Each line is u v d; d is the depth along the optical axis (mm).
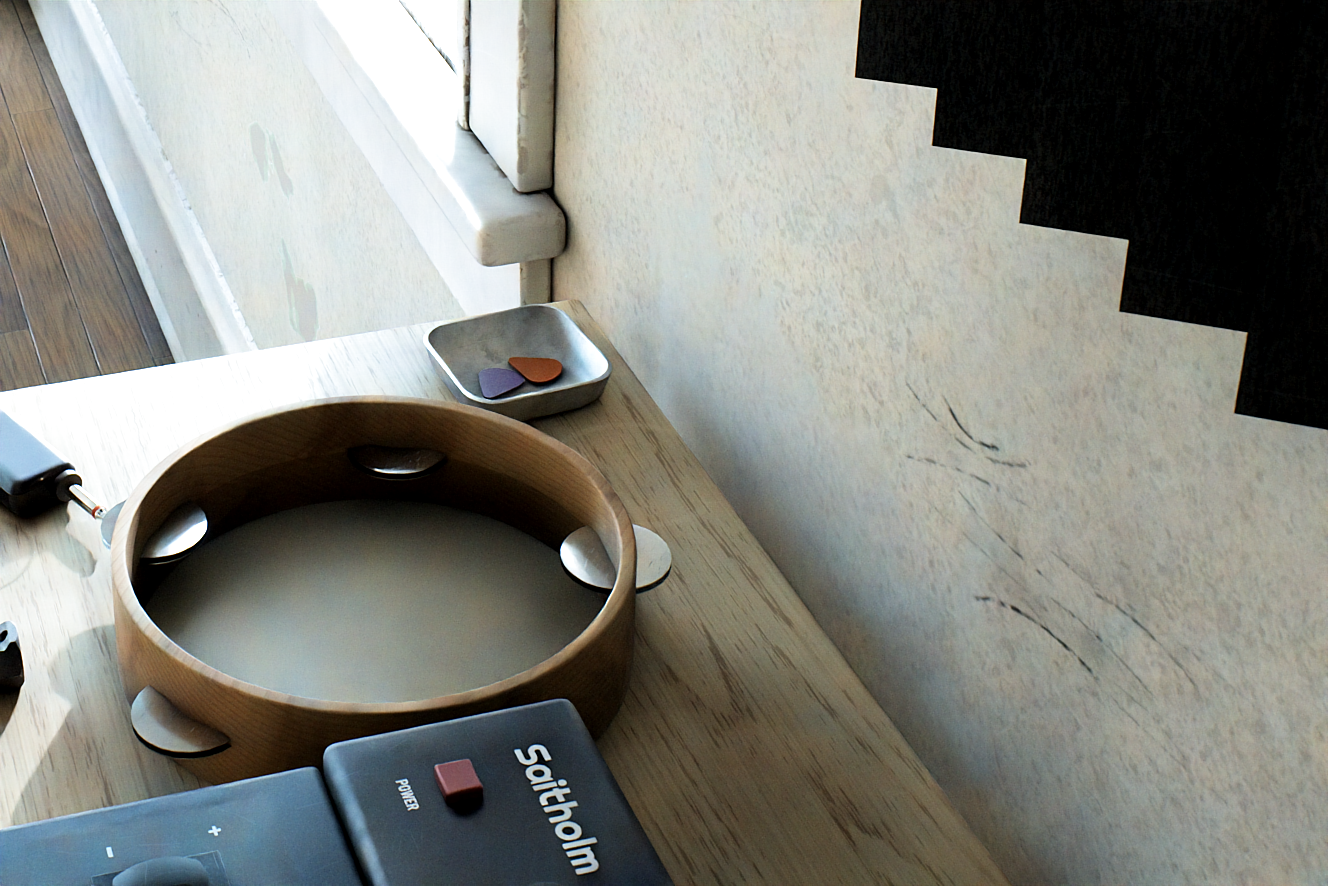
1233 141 590
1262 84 581
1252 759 672
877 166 853
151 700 826
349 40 1400
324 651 888
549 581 922
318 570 934
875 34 744
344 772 732
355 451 962
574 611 904
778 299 955
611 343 1082
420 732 746
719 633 890
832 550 936
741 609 902
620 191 1118
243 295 2102
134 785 826
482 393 1037
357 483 973
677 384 1079
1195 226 603
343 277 1709
